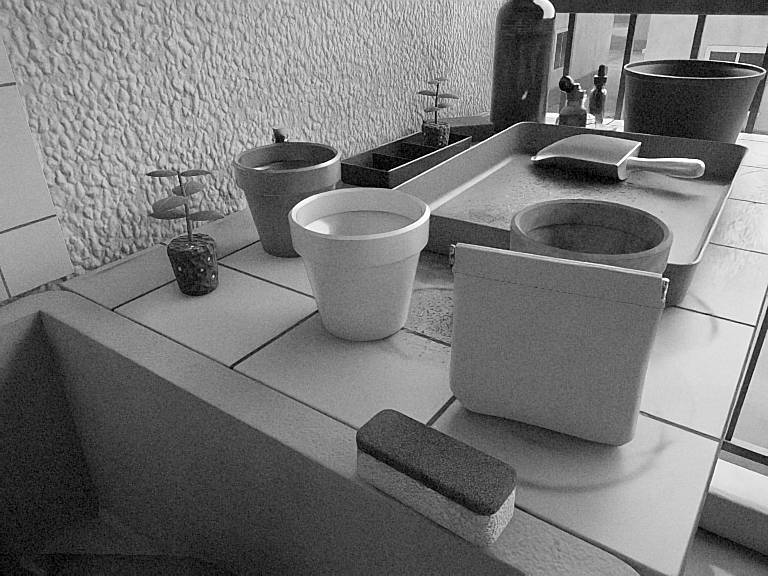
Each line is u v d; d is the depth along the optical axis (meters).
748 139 0.921
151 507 0.518
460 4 1.010
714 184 0.733
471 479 0.285
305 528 0.375
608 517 0.299
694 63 0.900
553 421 0.347
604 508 0.304
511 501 0.289
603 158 0.791
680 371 0.404
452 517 0.287
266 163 0.610
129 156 0.587
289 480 0.365
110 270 0.570
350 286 0.415
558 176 0.772
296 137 0.771
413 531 0.310
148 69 0.580
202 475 0.435
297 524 0.379
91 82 0.538
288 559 0.403
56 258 0.548
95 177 0.564
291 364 0.424
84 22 0.520
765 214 0.649
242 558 0.446
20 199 0.509
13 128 0.490
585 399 0.331
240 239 0.628
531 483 0.320
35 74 0.499
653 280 0.291
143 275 0.559
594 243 0.442
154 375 0.422
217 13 0.627
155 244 0.638
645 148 0.796
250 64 0.680
